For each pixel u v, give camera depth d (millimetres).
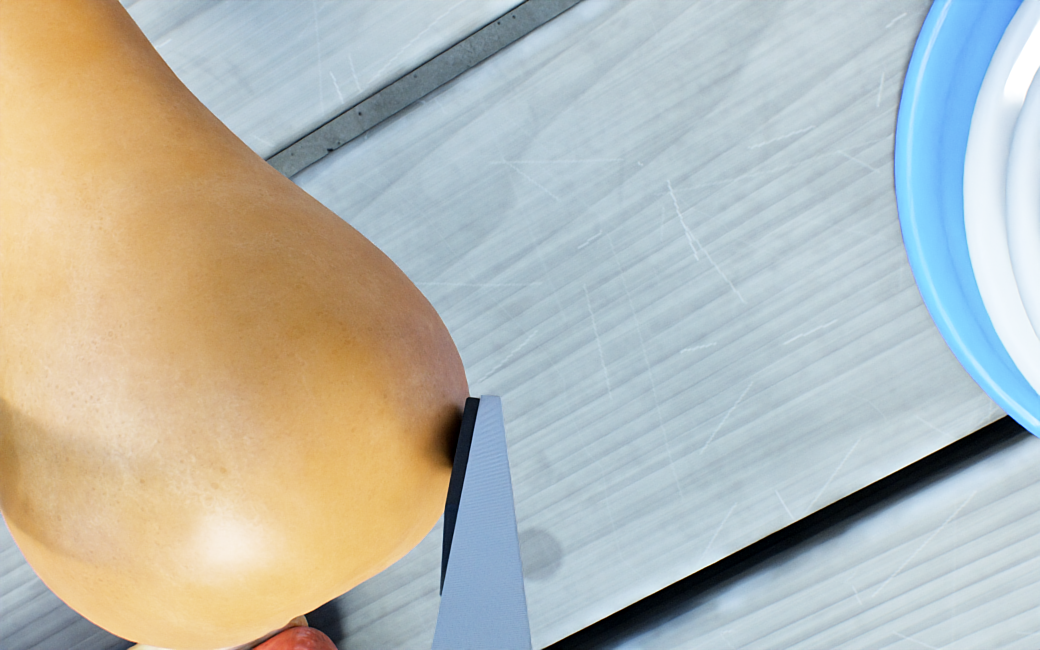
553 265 382
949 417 377
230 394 227
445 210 382
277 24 378
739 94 367
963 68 341
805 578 390
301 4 376
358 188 384
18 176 245
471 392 392
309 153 1160
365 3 374
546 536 397
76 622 420
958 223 345
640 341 383
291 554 231
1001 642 387
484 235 382
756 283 376
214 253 236
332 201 386
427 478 244
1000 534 381
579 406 389
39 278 239
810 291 375
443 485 251
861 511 394
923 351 374
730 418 384
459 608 196
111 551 229
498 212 381
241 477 226
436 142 379
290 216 248
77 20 256
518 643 190
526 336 387
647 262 379
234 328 230
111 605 235
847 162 367
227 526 227
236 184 249
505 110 375
